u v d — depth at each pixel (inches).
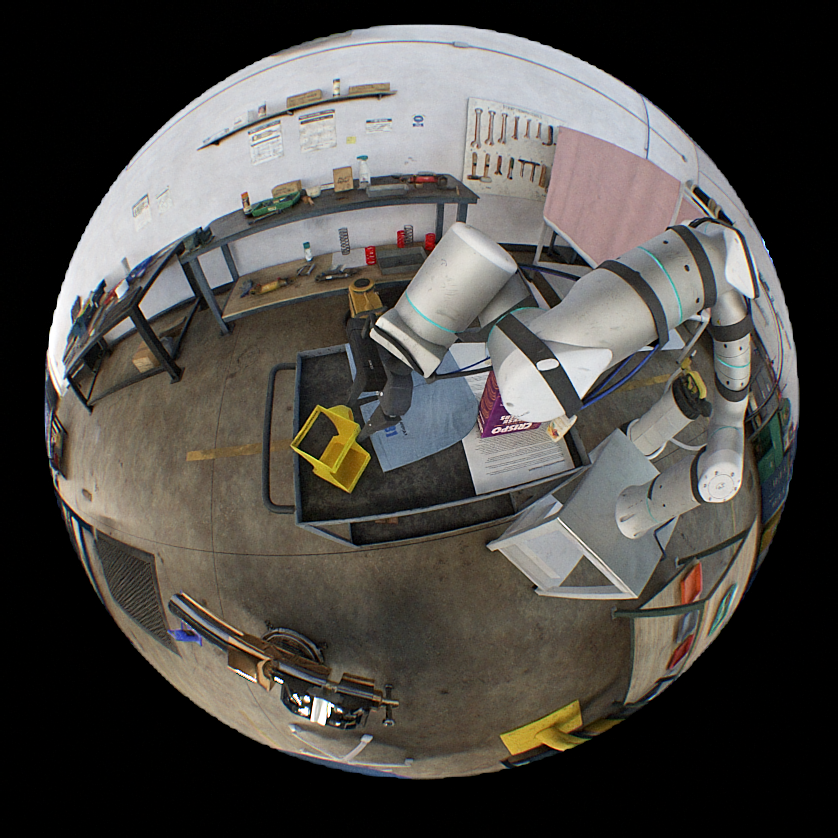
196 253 53.69
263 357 76.83
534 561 42.27
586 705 23.27
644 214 36.78
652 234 37.51
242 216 62.14
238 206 68.62
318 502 24.49
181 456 58.71
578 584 46.30
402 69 36.12
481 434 27.92
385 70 35.70
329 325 83.43
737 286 5.33
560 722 20.83
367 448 27.55
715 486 11.32
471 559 50.97
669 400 47.91
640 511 20.77
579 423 67.51
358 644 40.25
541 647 38.85
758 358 57.99
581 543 23.08
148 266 54.65
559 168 57.52
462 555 51.44
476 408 28.36
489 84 42.93
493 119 56.74
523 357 10.58
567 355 9.92
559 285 84.70
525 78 36.55
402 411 18.09
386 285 85.48
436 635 42.12
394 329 14.11
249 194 66.50
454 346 34.59
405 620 43.89
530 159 72.27
